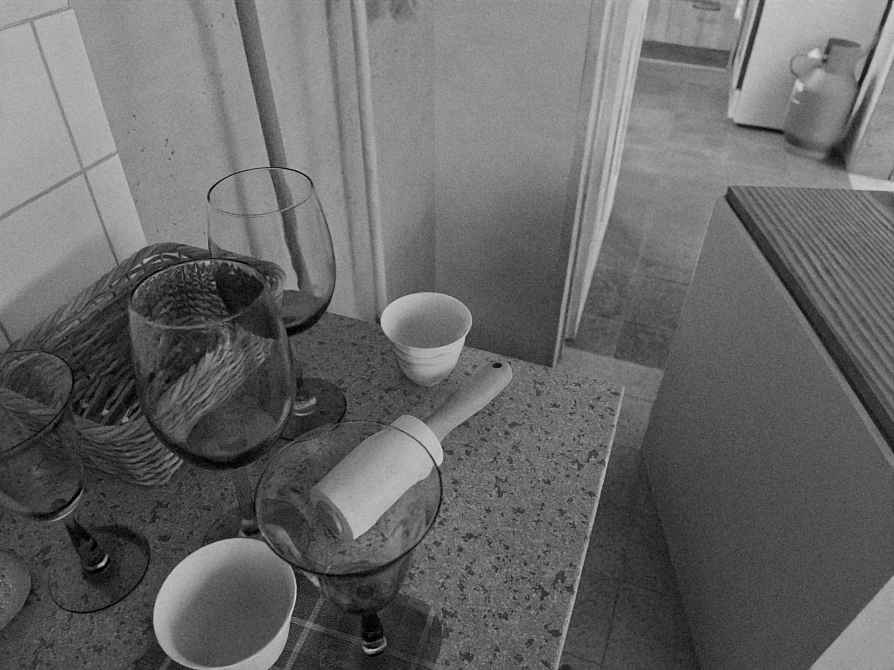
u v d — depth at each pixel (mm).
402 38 1282
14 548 472
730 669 1125
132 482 513
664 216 2714
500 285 1799
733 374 1150
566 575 466
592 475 537
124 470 499
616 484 1628
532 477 535
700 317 1310
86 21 604
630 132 3428
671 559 1456
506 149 1543
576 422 584
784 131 3243
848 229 1098
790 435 947
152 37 688
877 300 935
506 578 464
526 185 1583
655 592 1401
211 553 400
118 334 617
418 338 635
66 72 591
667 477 1497
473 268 1797
